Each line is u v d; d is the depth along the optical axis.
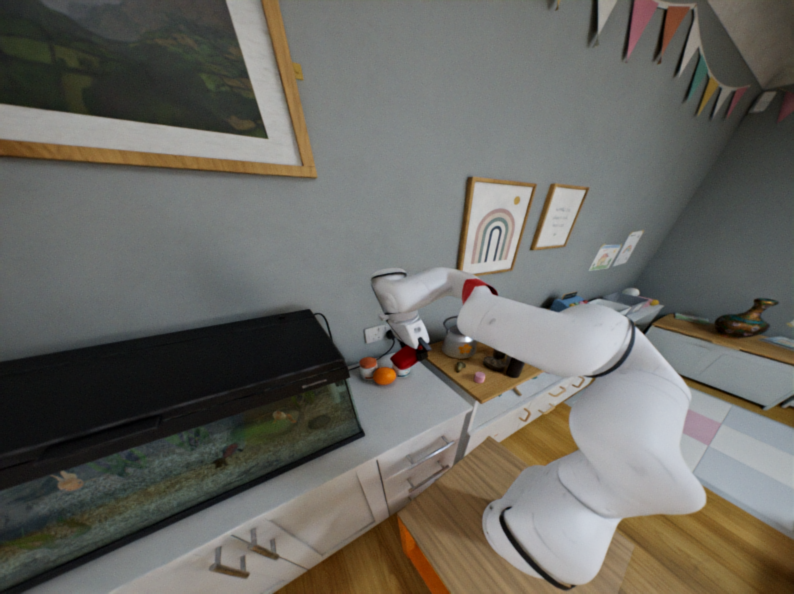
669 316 2.017
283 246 0.592
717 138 1.483
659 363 0.270
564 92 0.757
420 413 0.700
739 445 1.326
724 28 0.968
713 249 1.808
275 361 0.427
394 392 0.779
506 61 0.620
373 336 0.903
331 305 0.750
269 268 0.603
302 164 0.512
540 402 1.242
